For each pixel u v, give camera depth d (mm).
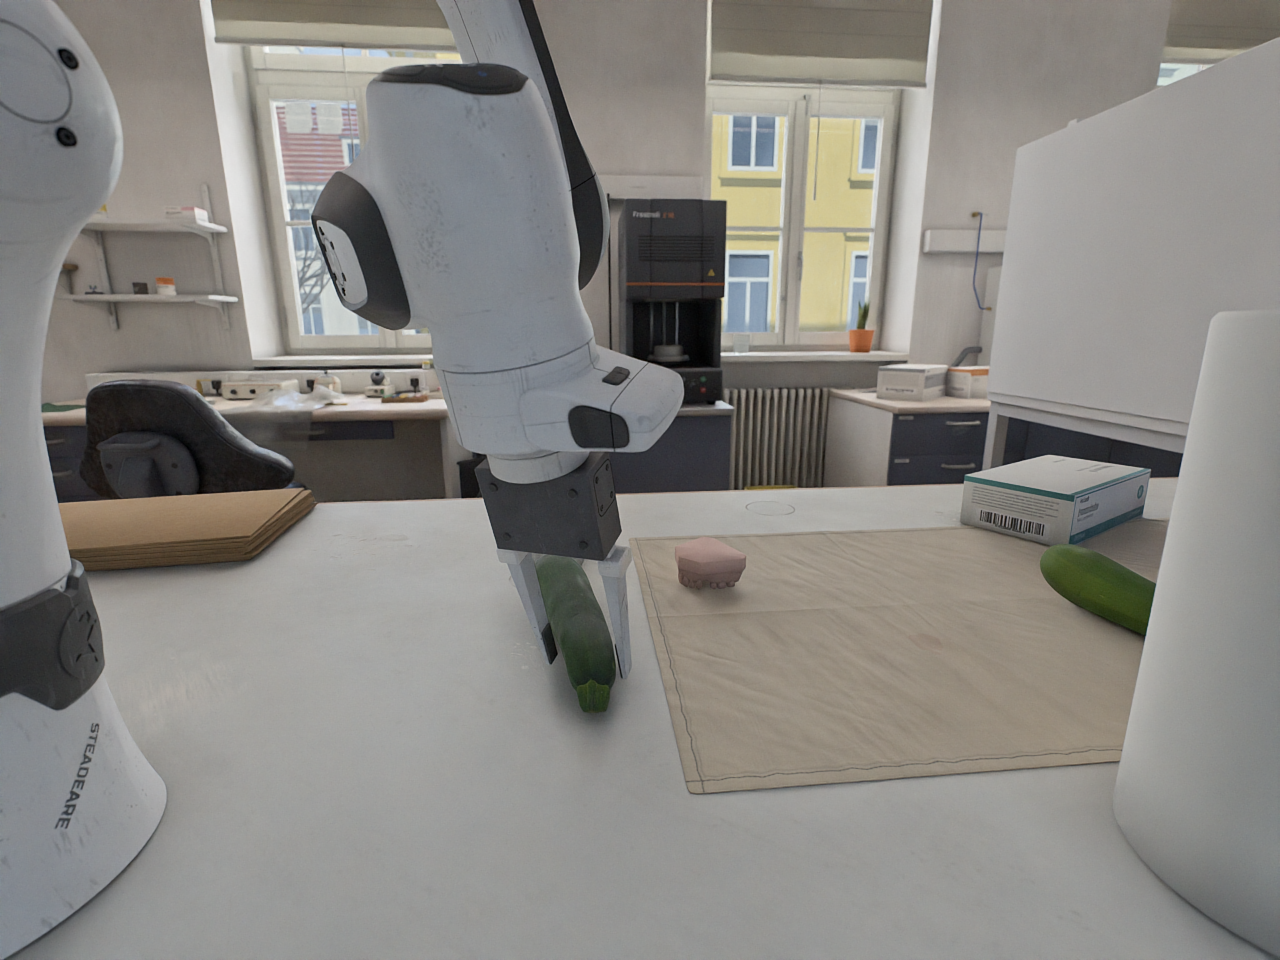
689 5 2647
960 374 2676
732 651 476
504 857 293
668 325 2755
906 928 257
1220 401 249
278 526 742
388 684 436
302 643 493
